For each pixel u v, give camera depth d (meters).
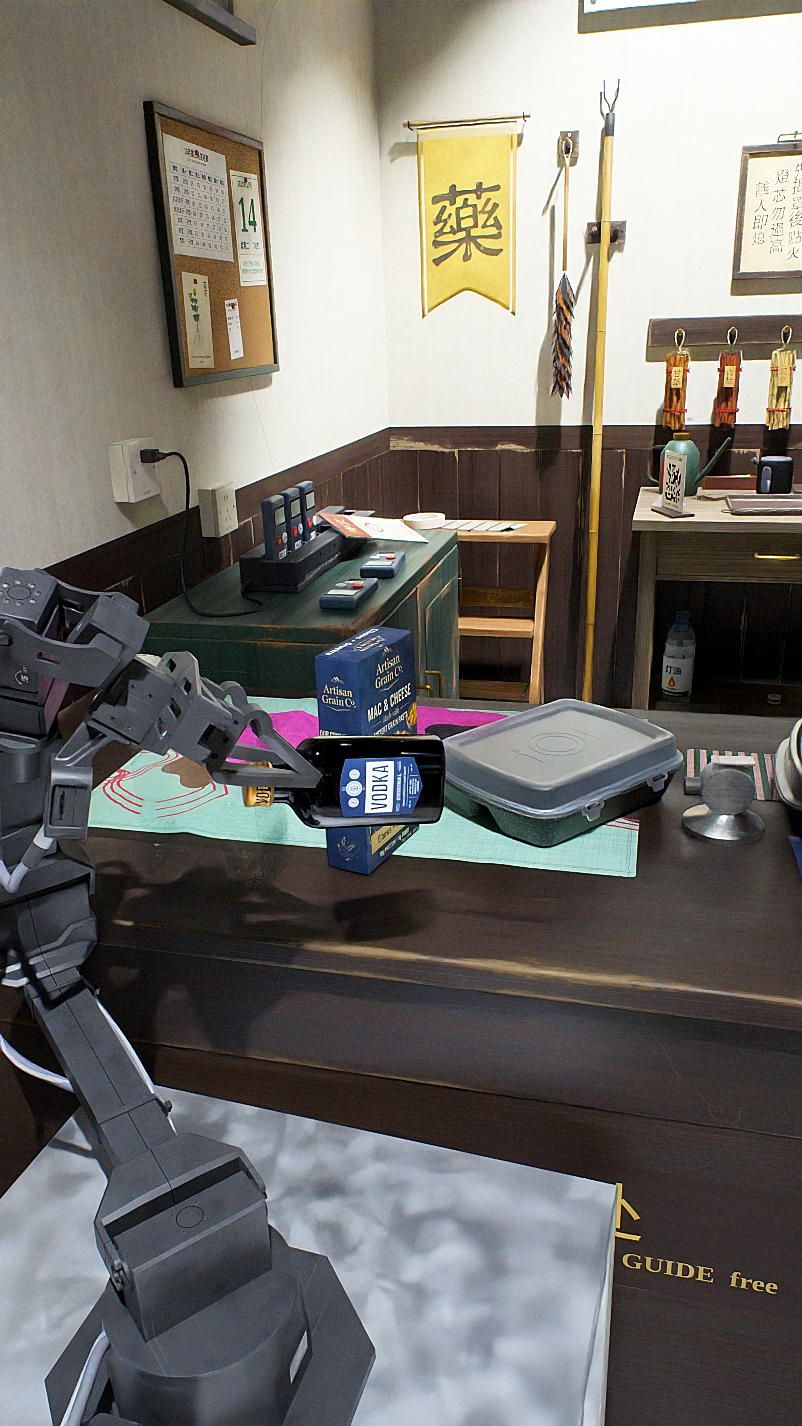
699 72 2.492
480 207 2.690
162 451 1.682
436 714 1.343
